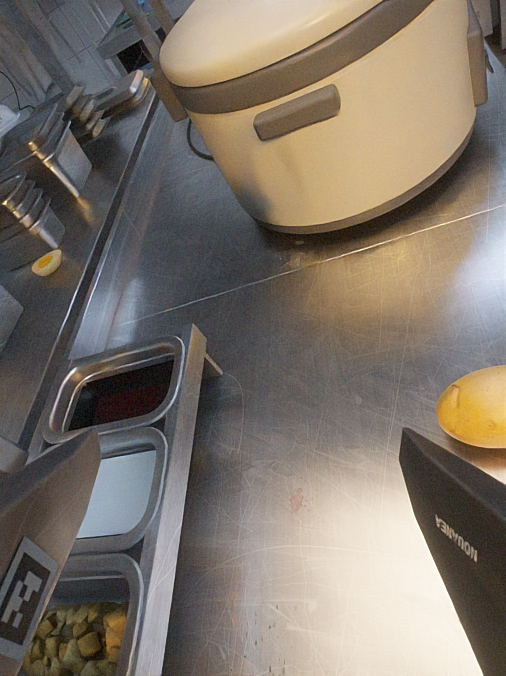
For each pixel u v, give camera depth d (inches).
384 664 12.61
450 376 16.71
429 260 20.37
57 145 35.13
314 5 16.34
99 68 119.39
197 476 19.04
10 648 3.40
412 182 21.59
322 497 16.16
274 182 22.07
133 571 13.52
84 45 115.38
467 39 20.15
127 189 34.66
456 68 19.84
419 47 17.98
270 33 16.87
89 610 14.72
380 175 20.93
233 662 14.31
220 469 18.74
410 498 4.56
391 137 19.80
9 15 47.36
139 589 13.10
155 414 16.97
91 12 107.92
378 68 17.78
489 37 94.88
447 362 17.09
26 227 31.38
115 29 97.35
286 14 16.79
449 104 20.34
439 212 21.85
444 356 17.29
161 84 23.73
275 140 20.04
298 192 22.00
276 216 24.17
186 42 20.10
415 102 19.22
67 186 36.64
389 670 12.49
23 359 26.22
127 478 16.64
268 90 18.20
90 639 14.01
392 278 20.71
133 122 42.97
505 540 3.16
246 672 13.98
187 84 20.09
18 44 114.14
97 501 16.63
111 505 16.23
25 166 34.94
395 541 14.30
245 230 28.25
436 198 22.50
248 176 22.75
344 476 16.26
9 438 22.35
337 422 17.64
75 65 119.11
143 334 26.56
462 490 3.64
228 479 18.29
